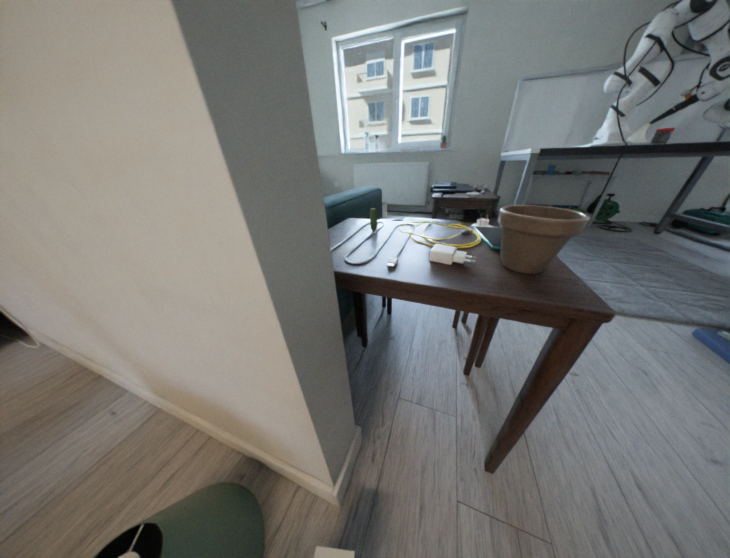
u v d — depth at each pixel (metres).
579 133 2.031
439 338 0.945
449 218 2.416
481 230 0.534
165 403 0.634
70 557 0.433
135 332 0.417
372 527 0.460
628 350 0.863
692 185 1.897
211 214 0.176
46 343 0.929
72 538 0.456
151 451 0.592
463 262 0.370
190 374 0.425
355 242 0.501
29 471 0.559
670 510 0.472
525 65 2.255
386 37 2.622
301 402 0.299
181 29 0.114
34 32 0.148
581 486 0.510
